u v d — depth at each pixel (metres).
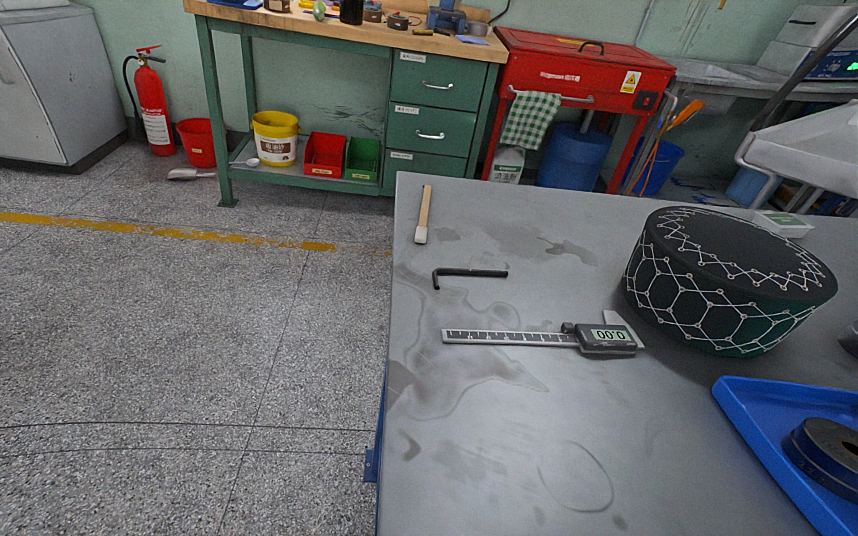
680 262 0.489
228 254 1.848
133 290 1.616
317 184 2.095
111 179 2.174
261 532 1.062
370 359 1.507
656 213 0.573
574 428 0.401
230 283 1.712
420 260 0.569
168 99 2.412
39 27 1.916
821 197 2.730
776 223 0.756
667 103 2.063
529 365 0.452
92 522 1.053
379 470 1.019
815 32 2.043
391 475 0.343
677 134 2.619
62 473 1.125
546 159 2.359
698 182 2.673
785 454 0.413
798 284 0.472
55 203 1.962
